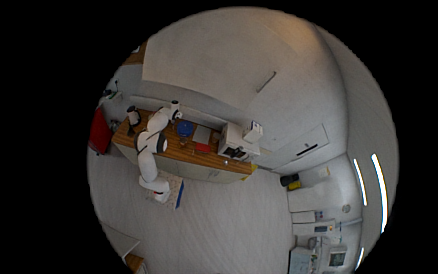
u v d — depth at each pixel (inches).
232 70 14.40
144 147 11.31
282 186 122.66
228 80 16.77
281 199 110.64
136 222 23.78
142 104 21.94
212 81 16.47
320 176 99.38
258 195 91.59
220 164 41.43
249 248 60.20
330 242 52.24
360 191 42.22
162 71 9.58
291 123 44.09
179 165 37.31
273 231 82.34
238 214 70.93
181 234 40.32
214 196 66.53
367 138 17.33
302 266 50.92
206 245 45.43
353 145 41.02
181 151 32.73
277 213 96.66
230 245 54.21
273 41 7.13
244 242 61.16
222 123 42.14
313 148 67.88
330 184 73.15
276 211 97.03
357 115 18.77
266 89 28.15
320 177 99.06
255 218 78.04
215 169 42.64
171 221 40.72
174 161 33.33
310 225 81.53
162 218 37.81
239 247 56.70
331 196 68.25
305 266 47.98
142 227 25.31
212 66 12.82
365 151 23.24
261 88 17.89
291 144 63.51
